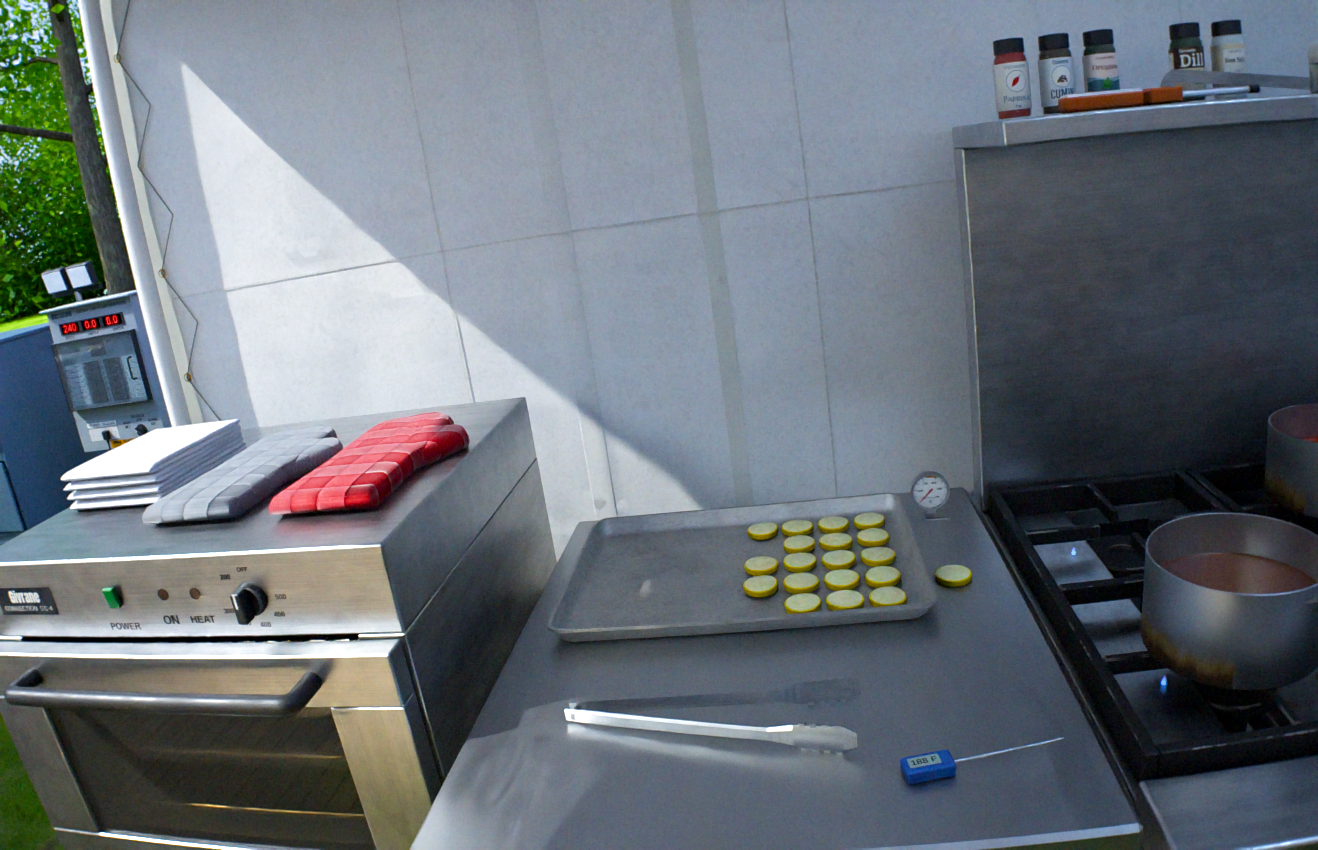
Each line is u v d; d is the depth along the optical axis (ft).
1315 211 3.487
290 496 3.121
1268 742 2.100
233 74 4.661
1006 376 3.929
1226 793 2.017
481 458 3.723
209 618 2.962
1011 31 4.011
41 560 3.052
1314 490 3.138
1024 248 3.761
